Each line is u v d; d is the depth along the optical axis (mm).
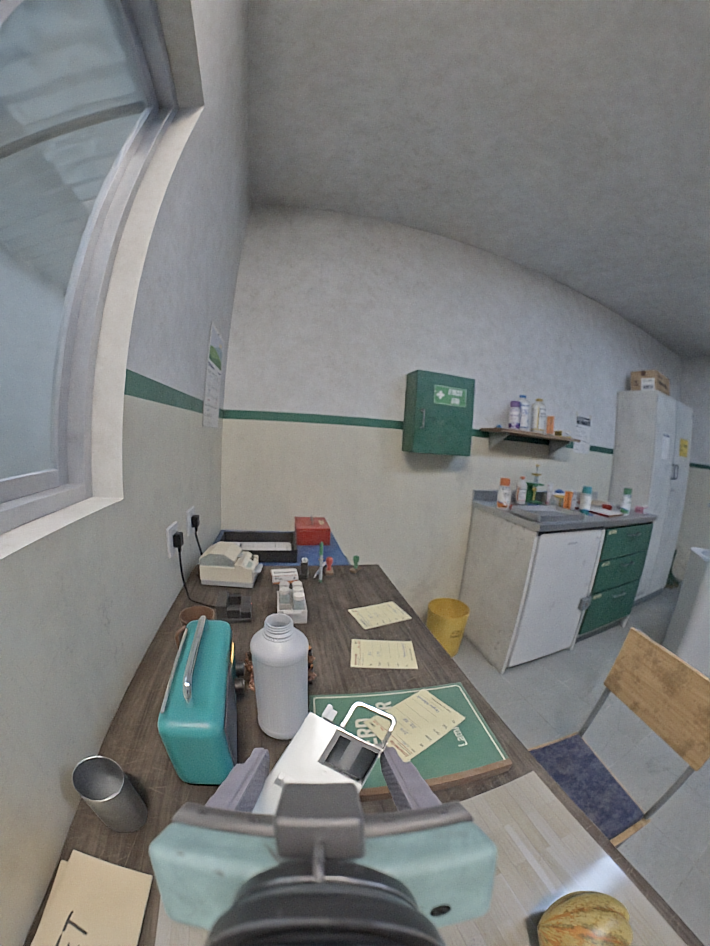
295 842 65
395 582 1917
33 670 217
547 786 296
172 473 827
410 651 690
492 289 1809
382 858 63
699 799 348
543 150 790
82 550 379
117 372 494
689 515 2459
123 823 174
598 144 618
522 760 361
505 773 341
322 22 316
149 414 638
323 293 1587
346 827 69
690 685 364
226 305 1324
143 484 626
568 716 1117
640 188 739
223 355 1419
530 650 1537
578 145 677
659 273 1319
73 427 460
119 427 509
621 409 2164
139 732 358
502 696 1339
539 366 1965
